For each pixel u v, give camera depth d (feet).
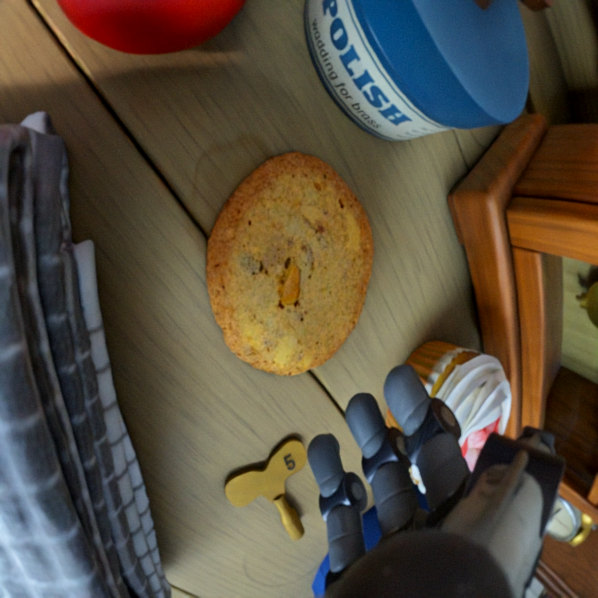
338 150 0.350
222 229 0.313
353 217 0.351
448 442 0.185
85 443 0.199
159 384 0.339
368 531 0.478
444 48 0.166
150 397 0.338
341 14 0.226
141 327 0.319
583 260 0.216
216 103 0.295
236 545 0.431
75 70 0.232
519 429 0.499
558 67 0.477
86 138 0.256
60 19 0.206
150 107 0.273
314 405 0.415
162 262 0.313
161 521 0.378
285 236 0.326
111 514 0.232
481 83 0.184
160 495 0.369
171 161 0.294
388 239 0.399
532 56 0.421
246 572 0.454
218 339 0.352
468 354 0.379
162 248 0.310
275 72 0.306
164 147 0.288
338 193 0.340
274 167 0.316
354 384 0.431
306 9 0.284
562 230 0.233
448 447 0.182
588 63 0.386
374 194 0.378
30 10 0.185
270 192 0.315
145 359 0.328
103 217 0.282
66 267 0.187
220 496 0.399
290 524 0.417
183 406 0.354
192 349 0.344
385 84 0.246
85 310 0.227
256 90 0.304
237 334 0.339
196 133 0.296
